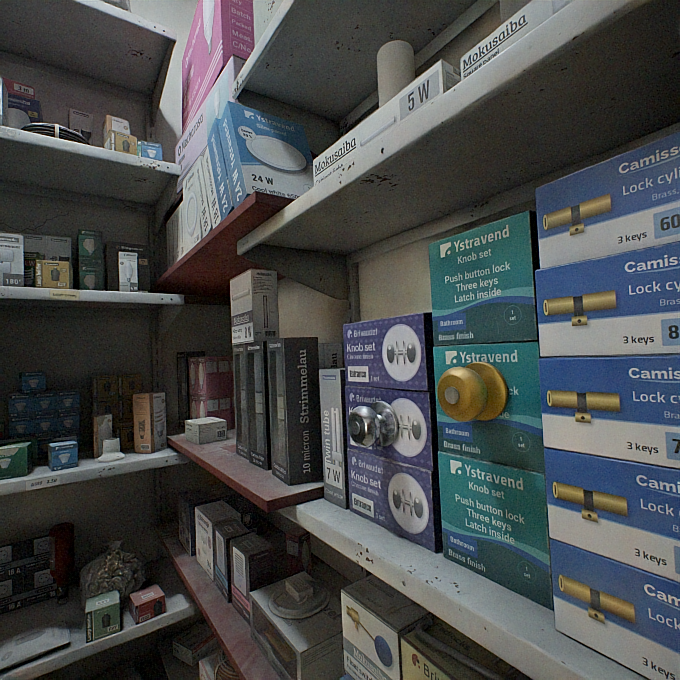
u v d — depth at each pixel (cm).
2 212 124.8
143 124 149.6
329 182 56.3
